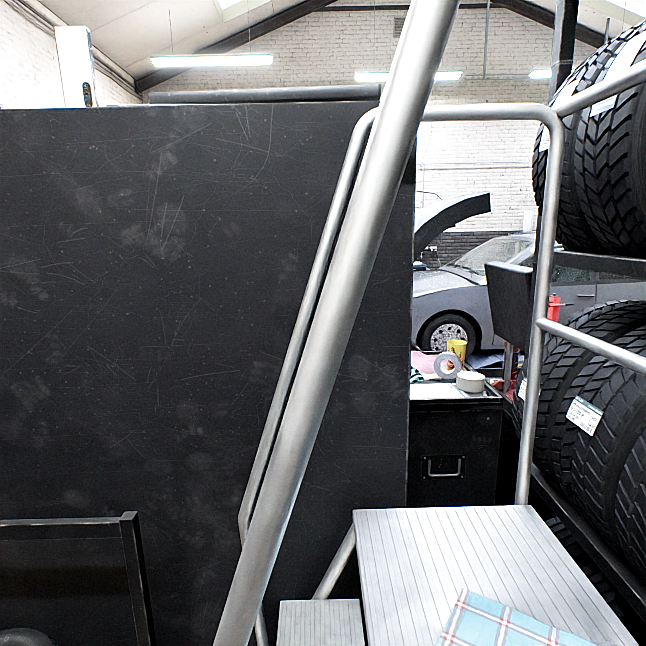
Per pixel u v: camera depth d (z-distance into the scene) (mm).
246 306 920
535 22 6813
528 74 6373
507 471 1763
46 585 1082
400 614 691
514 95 7061
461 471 1548
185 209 872
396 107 251
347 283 273
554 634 647
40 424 979
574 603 705
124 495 1024
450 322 4670
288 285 910
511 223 7542
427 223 1993
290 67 6933
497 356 4806
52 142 840
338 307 277
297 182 862
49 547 1056
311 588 1092
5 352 939
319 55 6896
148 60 6317
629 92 798
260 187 863
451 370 1726
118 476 1012
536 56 6928
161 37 5873
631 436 868
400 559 804
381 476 1019
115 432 986
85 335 931
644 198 821
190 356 945
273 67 6929
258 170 856
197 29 6051
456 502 1581
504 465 1791
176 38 6053
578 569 774
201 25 5995
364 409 978
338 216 808
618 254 988
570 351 1118
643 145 796
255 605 335
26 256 891
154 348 940
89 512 1034
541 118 776
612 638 644
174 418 979
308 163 853
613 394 926
